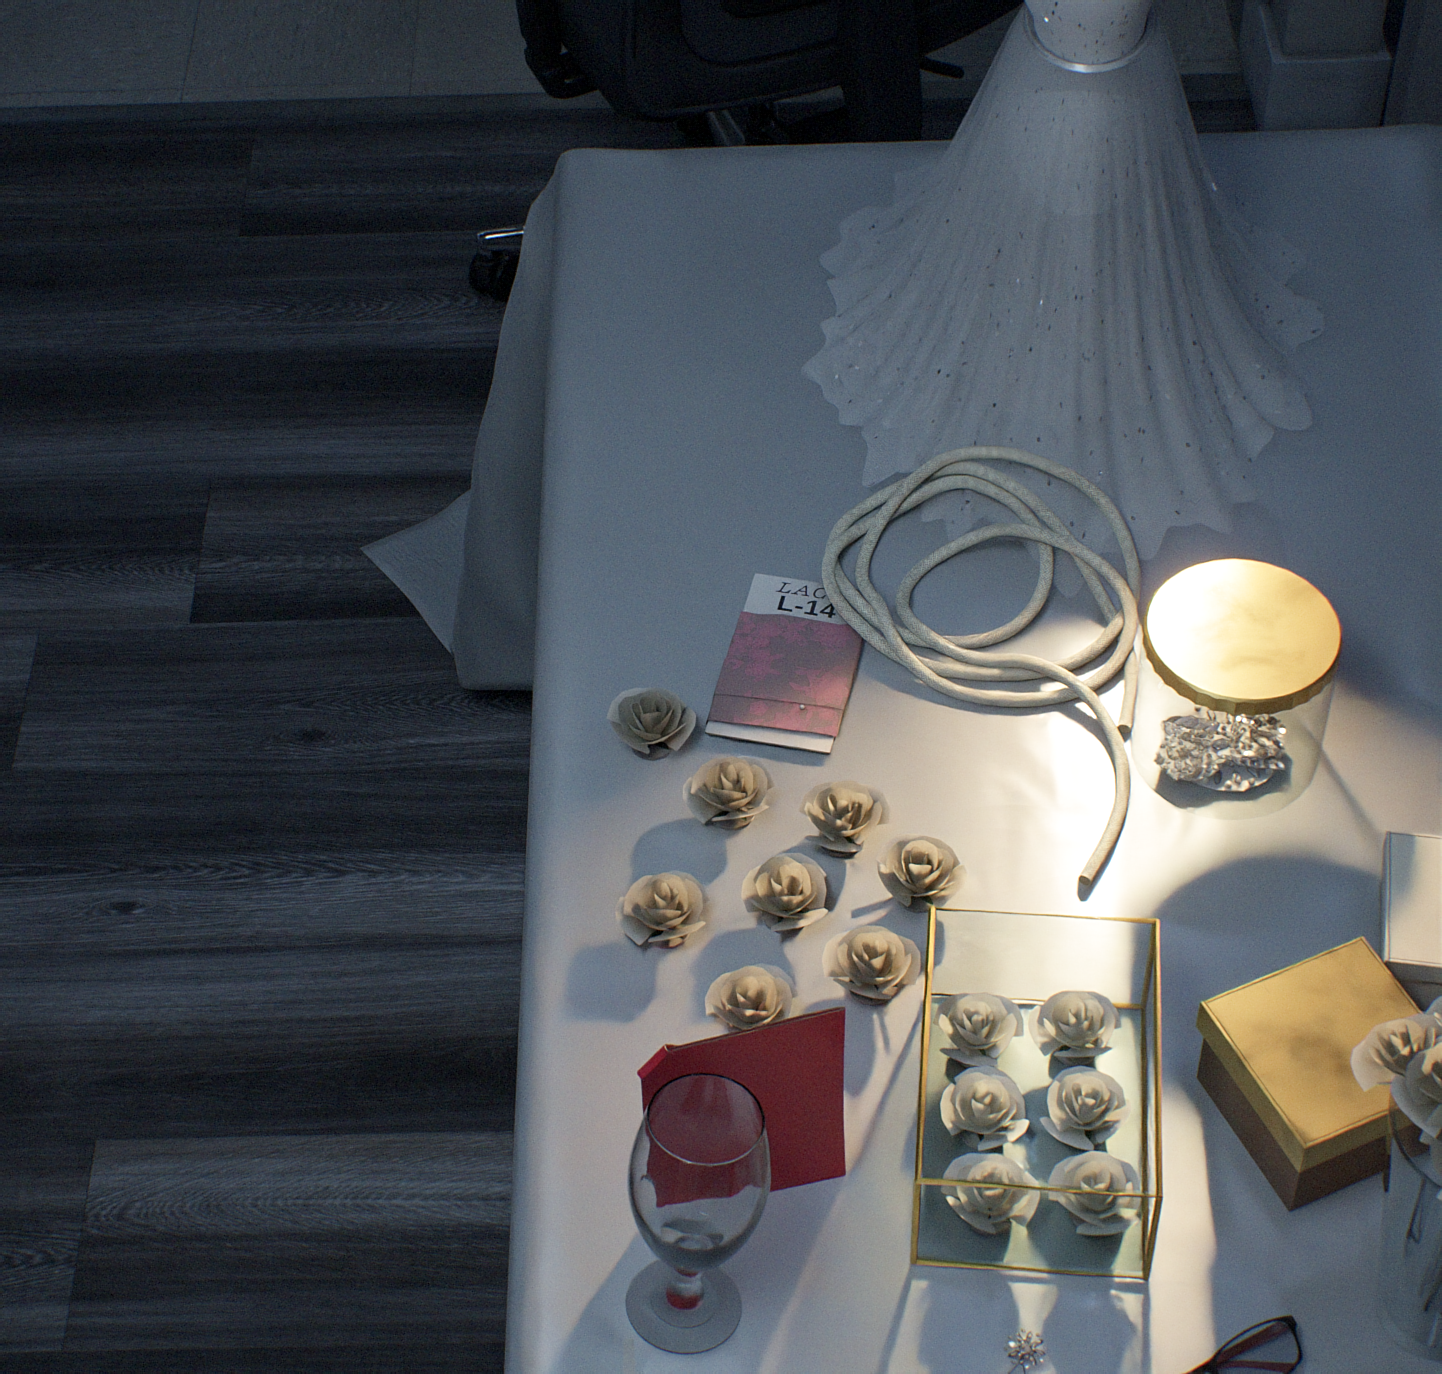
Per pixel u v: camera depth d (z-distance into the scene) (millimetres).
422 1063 2760
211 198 3666
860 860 1950
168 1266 2617
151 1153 2699
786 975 1856
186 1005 2814
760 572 2137
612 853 1958
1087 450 2123
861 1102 1819
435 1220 2642
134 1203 2663
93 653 3136
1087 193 2075
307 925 2876
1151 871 1937
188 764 3024
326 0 3953
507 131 3743
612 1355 1702
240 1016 2803
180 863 2934
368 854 2935
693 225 2409
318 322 3497
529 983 1888
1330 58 3589
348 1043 2778
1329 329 2302
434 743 3034
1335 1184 1756
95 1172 2687
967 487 2131
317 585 3196
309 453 3341
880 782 1996
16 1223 2652
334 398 3404
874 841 1961
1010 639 2084
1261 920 1907
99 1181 2680
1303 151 2450
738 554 2150
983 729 2026
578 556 2147
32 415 3398
